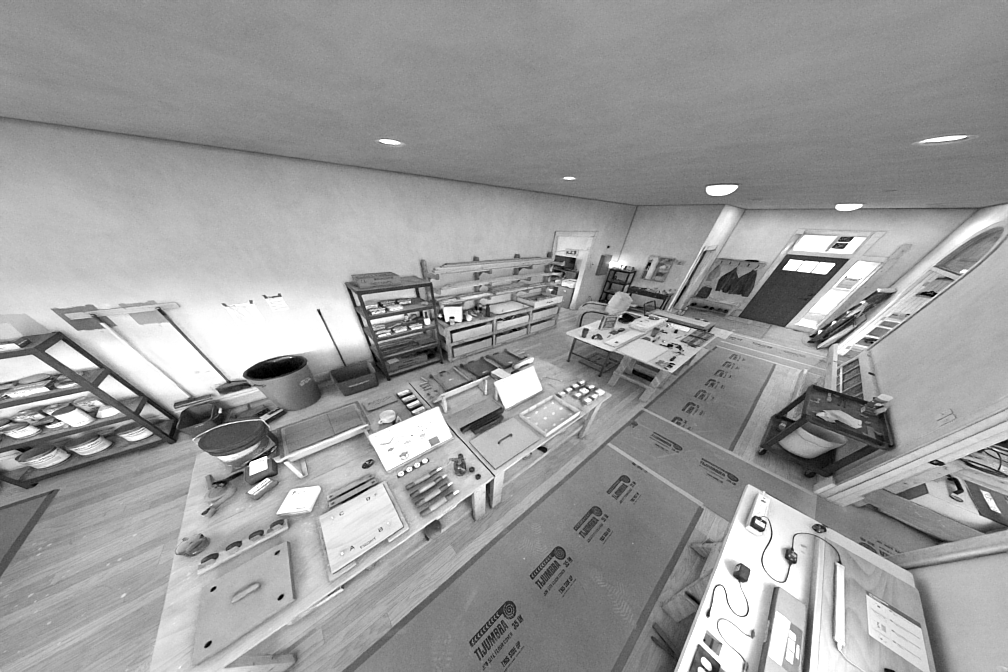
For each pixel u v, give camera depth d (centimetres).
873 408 227.1
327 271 279.2
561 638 138.8
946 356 211.9
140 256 197.3
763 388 365.5
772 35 62.1
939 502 181.3
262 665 108.7
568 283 644.6
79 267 183.5
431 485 142.1
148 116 133.3
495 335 451.5
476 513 181.2
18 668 123.8
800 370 416.8
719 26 59.9
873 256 474.5
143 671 124.2
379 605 148.2
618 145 152.1
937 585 111.1
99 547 168.7
